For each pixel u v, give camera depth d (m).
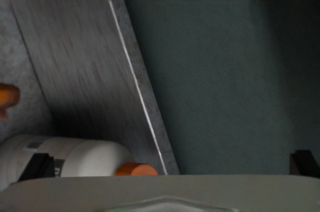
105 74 0.600
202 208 0.192
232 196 0.201
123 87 0.593
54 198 0.202
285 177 0.215
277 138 0.544
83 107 0.638
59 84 0.645
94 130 0.642
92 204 0.197
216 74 0.554
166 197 0.201
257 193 0.203
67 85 0.638
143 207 0.193
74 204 0.197
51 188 0.209
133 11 0.579
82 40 0.599
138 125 0.602
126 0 0.579
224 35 0.532
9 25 0.639
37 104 0.663
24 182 0.215
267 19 0.502
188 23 0.549
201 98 0.575
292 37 0.495
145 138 0.604
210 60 0.551
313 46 0.488
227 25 0.526
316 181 0.212
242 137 0.566
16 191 0.209
